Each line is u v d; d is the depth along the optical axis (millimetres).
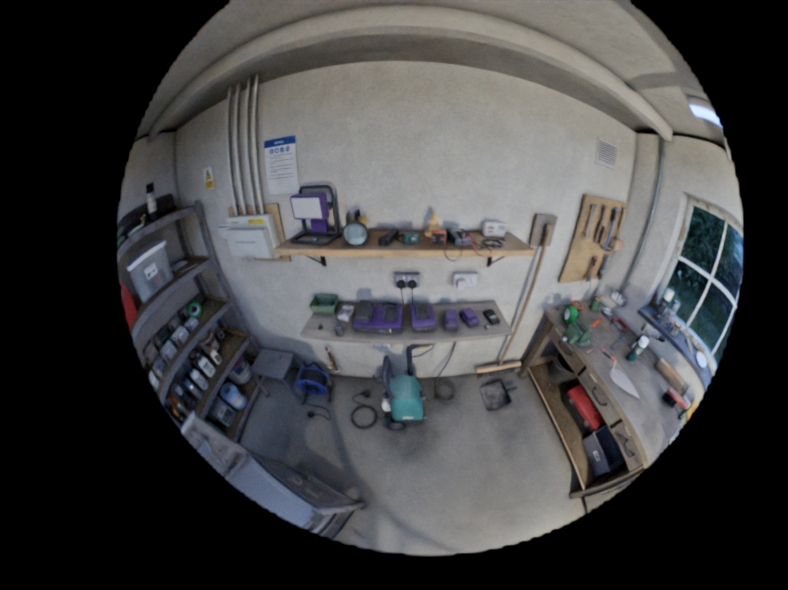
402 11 334
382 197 883
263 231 773
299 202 695
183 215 569
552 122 787
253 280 995
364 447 887
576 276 1170
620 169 905
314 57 551
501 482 630
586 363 771
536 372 1338
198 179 675
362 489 568
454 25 368
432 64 654
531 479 595
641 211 884
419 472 750
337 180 828
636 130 822
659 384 418
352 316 995
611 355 684
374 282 1067
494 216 971
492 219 977
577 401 884
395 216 926
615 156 860
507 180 899
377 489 590
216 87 419
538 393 1303
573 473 510
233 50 255
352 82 655
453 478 705
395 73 660
